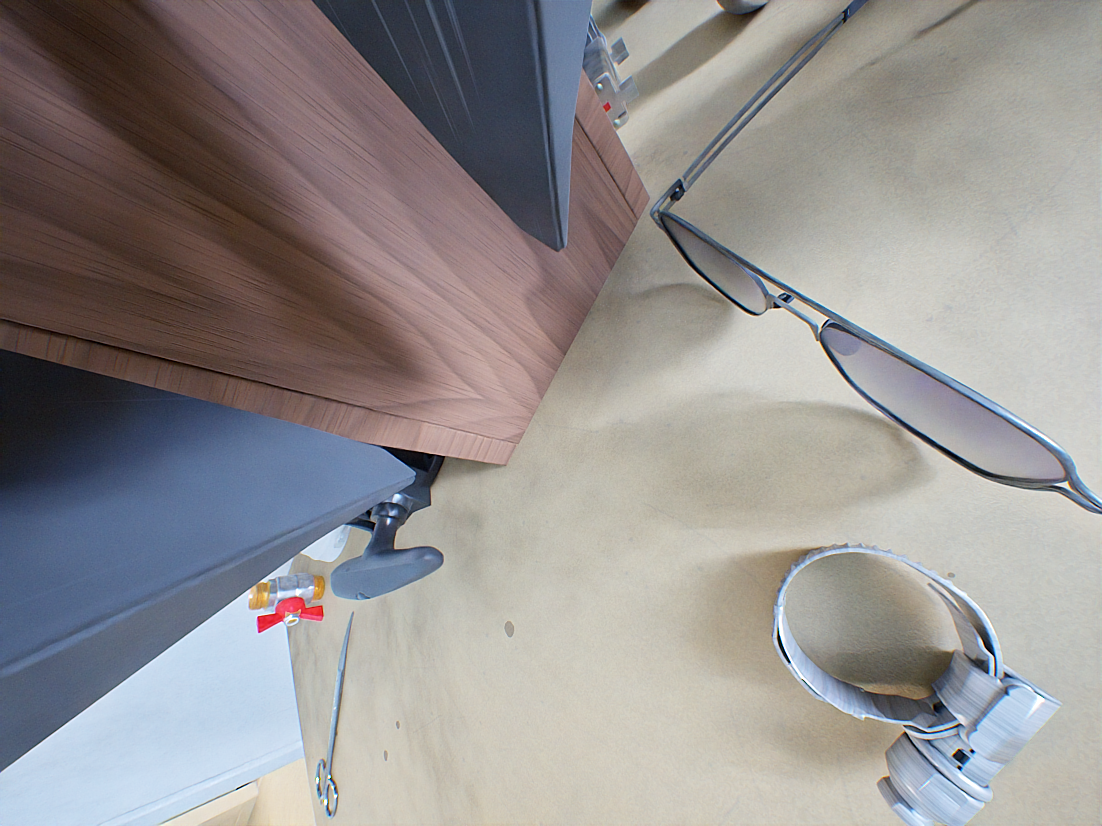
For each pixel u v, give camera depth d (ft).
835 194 0.349
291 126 0.225
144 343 0.224
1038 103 0.252
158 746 1.248
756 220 0.402
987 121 0.273
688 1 0.570
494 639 0.523
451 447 0.484
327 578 1.020
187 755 1.365
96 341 0.206
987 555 0.228
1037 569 0.210
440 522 0.682
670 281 0.464
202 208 0.214
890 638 0.252
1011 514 0.225
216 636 1.235
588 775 0.380
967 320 0.262
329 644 0.918
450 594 0.614
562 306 0.502
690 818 0.306
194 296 0.232
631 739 0.360
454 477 0.683
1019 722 0.166
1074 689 0.187
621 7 0.710
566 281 0.484
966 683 0.191
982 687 0.183
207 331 0.247
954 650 0.228
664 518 0.399
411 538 0.741
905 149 0.313
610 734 0.376
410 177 0.294
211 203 0.216
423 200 0.311
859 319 0.314
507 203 0.199
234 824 7.696
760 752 0.287
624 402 0.469
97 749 1.079
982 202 0.267
